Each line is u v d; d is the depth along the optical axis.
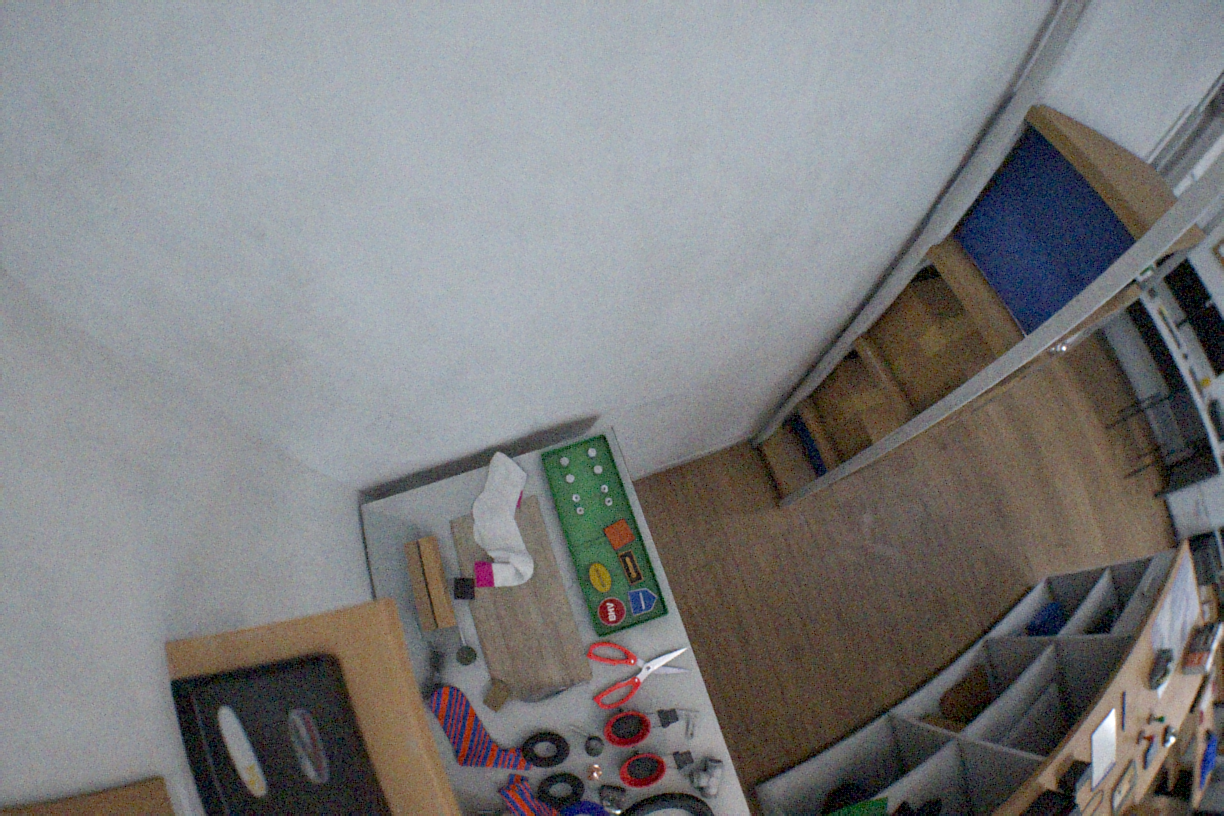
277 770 0.248
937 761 0.833
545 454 0.937
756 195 0.500
